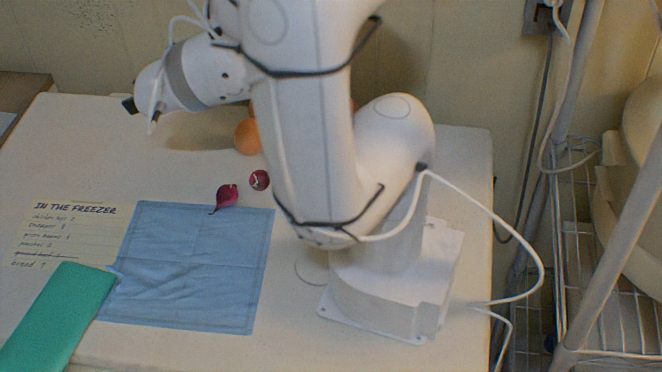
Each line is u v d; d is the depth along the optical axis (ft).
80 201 2.992
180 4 3.370
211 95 2.203
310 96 1.429
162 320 2.560
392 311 2.351
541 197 3.778
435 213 2.875
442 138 3.181
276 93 1.434
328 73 1.388
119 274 2.696
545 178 3.665
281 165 1.558
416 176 1.990
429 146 1.984
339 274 2.384
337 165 1.570
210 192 3.003
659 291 2.682
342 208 1.677
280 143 1.511
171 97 2.236
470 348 2.435
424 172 1.928
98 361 2.466
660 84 2.767
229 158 3.142
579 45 3.007
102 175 3.100
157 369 2.431
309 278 2.675
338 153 1.546
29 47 3.757
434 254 2.426
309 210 1.701
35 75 3.813
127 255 2.775
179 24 3.467
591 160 3.670
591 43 2.987
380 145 1.853
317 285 2.651
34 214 2.949
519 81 3.366
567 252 3.582
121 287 2.668
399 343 2.463
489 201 2.918
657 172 1.863
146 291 2.653
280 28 1.336
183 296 2.631
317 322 2.538
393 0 3.150
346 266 2.405
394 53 3.379
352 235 1.676
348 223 1.715
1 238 2.862
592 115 3.437
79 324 2.492
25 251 2.807
